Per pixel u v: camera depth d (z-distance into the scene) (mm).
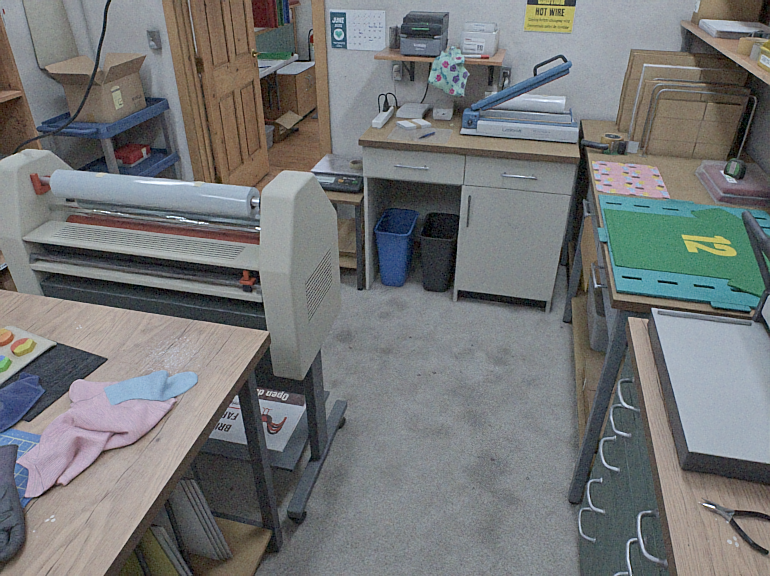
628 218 1973
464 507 2044
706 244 1812
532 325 2988
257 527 1829
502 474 2169
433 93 3215
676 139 2525
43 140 3276
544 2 2841
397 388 2578
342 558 1875
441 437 2329
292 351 1630
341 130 3461
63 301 1590
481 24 2736
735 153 2621
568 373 2665
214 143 3879
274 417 2123
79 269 1672
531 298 3032
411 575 1825
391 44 3015
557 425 2385
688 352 1273
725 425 1083
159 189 1574
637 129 2649
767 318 1313
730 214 2011
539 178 2680
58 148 3220
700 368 1226
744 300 1544
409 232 3103
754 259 1730
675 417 1133
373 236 3212
